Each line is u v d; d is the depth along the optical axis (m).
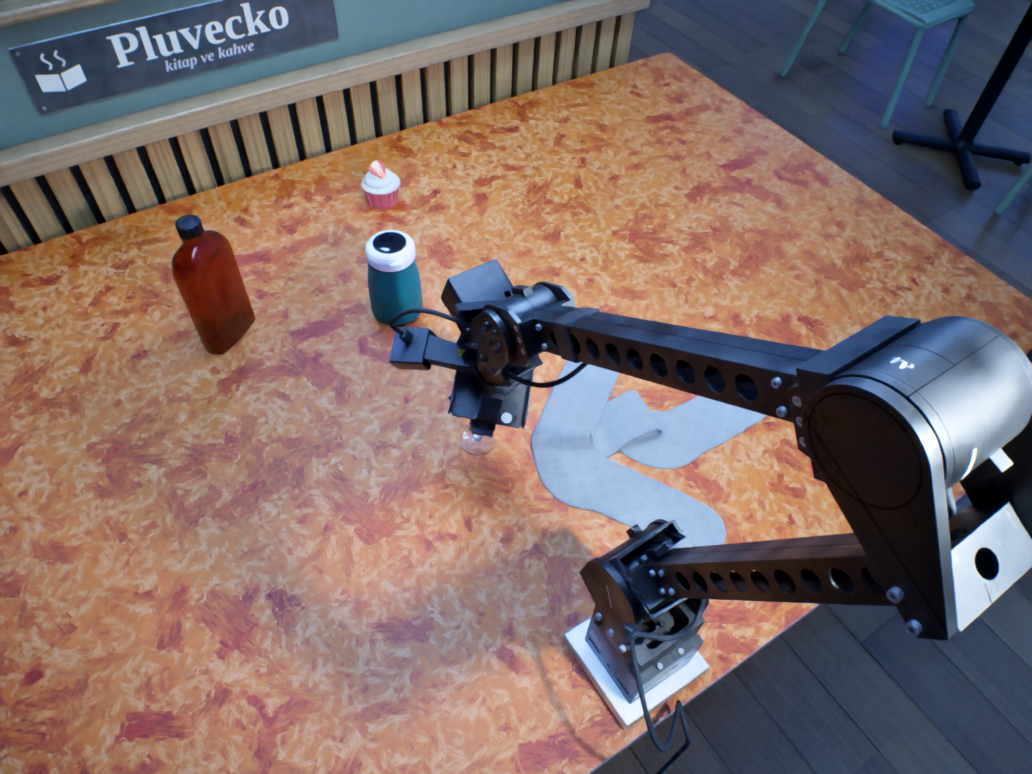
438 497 0.928
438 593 0.848
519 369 0.727
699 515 0.923
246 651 0.796
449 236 1.250
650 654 0.692
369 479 0.941
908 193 2.721
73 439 0.961
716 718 1.514
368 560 0.870
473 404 0.823
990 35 3.628
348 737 0.745
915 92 3.212
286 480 0.935
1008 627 1.660
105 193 1.276
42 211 1.235
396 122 1.514
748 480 0.962
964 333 0.335
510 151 1.417
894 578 0.347
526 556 0.882
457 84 1.532
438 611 0.834
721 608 0.849
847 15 3.686
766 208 1.335
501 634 0.820
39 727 0.736
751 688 1.556
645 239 1.265
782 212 1.330
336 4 1.287
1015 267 2.476
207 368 1.046
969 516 0.373
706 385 0.459
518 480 0.949
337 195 1.310
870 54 3.423
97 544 0.868
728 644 0.822
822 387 0.337
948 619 0.329
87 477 0.925
